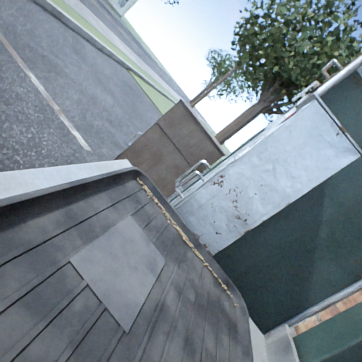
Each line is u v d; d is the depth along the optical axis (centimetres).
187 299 43.8
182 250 54.5
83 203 37.3
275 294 81.8
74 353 22.6
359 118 70.9
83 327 24.7
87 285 28.5
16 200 25.7
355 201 73.8
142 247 42.3
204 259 61.0
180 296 42.6
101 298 28.6
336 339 52.2
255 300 83.3
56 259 27.3
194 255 58.5
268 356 56.6
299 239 78.2
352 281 76.7
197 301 45.8
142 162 187.3
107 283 30.8
